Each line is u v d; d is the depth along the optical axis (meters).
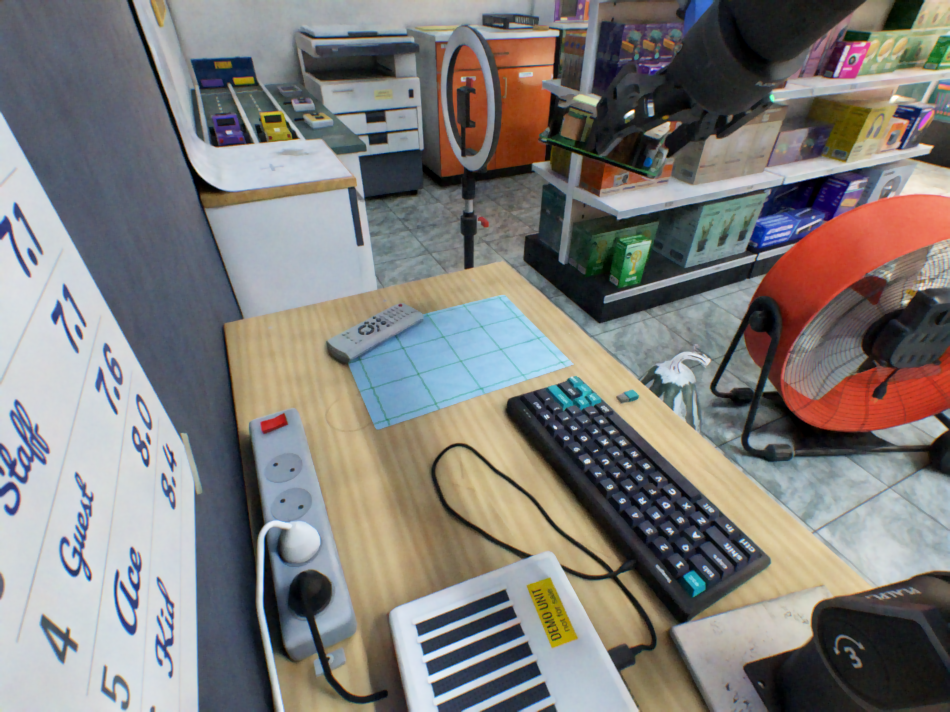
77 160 0.307
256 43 2.891
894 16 2.212
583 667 0.352
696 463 0.563
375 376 0.677
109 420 0.224
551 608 0.383
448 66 1.003
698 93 0.358
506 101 3.228
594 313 2.106
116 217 0.356
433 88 3.048
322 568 0.424
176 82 1.469
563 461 0.535
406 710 0.372
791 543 0.485
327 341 0.703
